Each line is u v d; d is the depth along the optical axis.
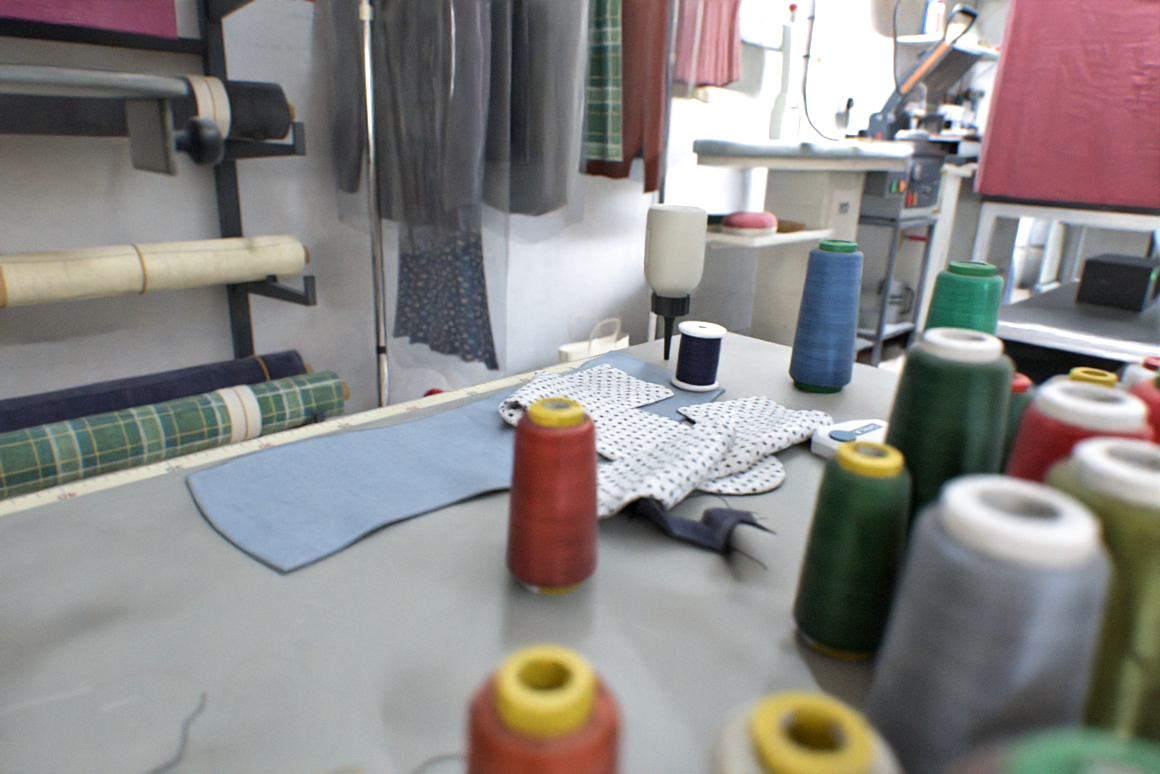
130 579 0.315
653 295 0.632
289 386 1.538
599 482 0.403
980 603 0.150
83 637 0.279
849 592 0.272
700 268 0.616
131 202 1.591
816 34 3.242
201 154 0.326
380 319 1.739
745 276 3.311
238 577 0.320
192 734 0.238
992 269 0.476
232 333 1.763
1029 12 2.819
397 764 0.230
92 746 0.232
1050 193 2.880
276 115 1.509
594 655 0.281
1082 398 0.241
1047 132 2.835
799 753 0.137
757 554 0.354
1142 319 3.289
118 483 0.396
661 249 0.604
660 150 1.910
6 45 1.389
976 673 0.153
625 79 1.915
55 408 1.375
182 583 0.314
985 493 0.167
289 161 1.801
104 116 1.311
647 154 1.910
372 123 1.609
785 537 0.370
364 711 0.250
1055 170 2.854
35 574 0.316
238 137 1.499
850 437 0.458
